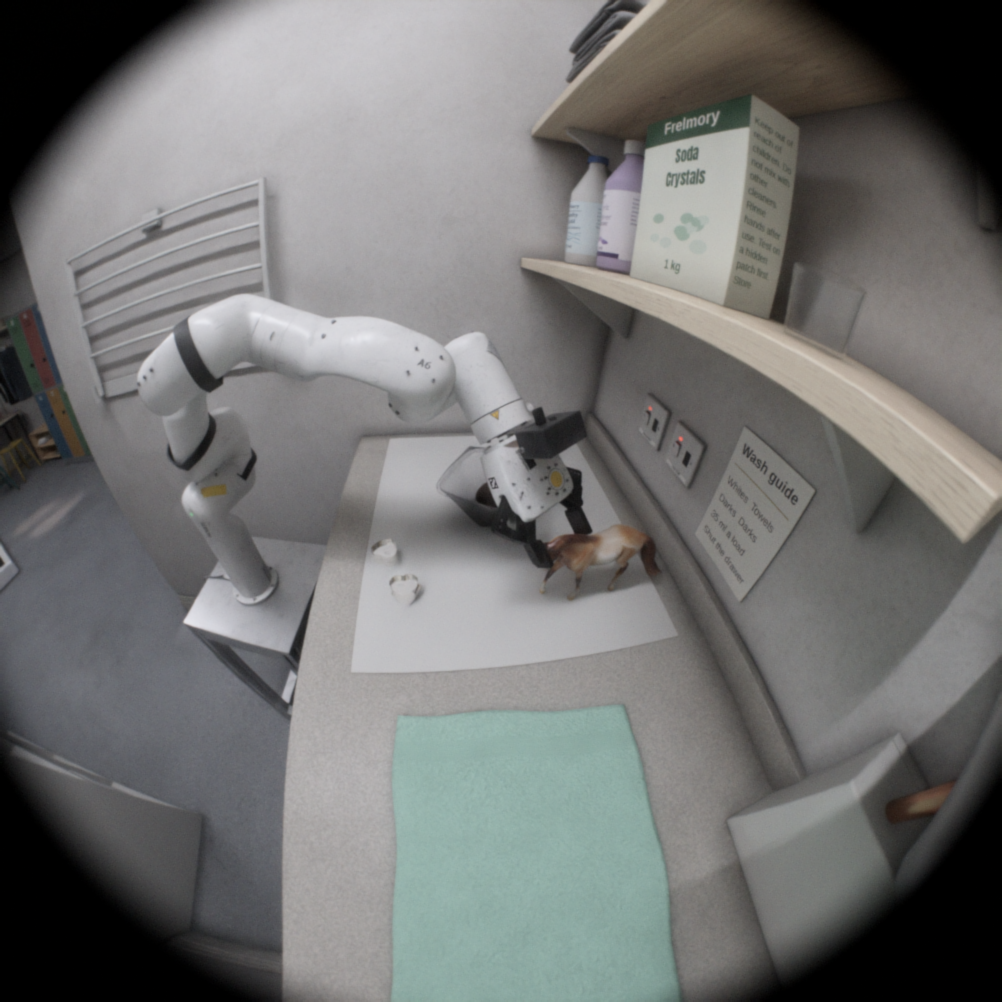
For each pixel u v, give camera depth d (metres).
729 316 0.190
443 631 0.499
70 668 0.771
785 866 0.153
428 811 0.292
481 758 0.352
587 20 0.326
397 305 0.742
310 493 1.015
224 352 0.295
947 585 0.144
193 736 0.837
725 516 0.484
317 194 0.543
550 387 0.929
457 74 0.416
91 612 1.056
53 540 1.308
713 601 0.489
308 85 0.362
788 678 0.331
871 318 0.210
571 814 0.296
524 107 0.486
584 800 0.310
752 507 0.426
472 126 0.507
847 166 0.162
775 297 0.339
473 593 0.559
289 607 0.682
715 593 0.505
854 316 0.231
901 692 0.167
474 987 0.119
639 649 0.488
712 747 0.353
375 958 0.134
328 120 0.435
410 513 0.698
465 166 0.567
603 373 0.903
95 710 0.700
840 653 0.259
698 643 0.492
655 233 0.345
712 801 0.290
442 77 0.417
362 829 0.263
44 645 0.769
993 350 0.092
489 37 0.356
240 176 0.458
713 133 0.201
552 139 0.538
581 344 0.865
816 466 0.317
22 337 1.160
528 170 0.587
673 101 0.268
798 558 0.344
